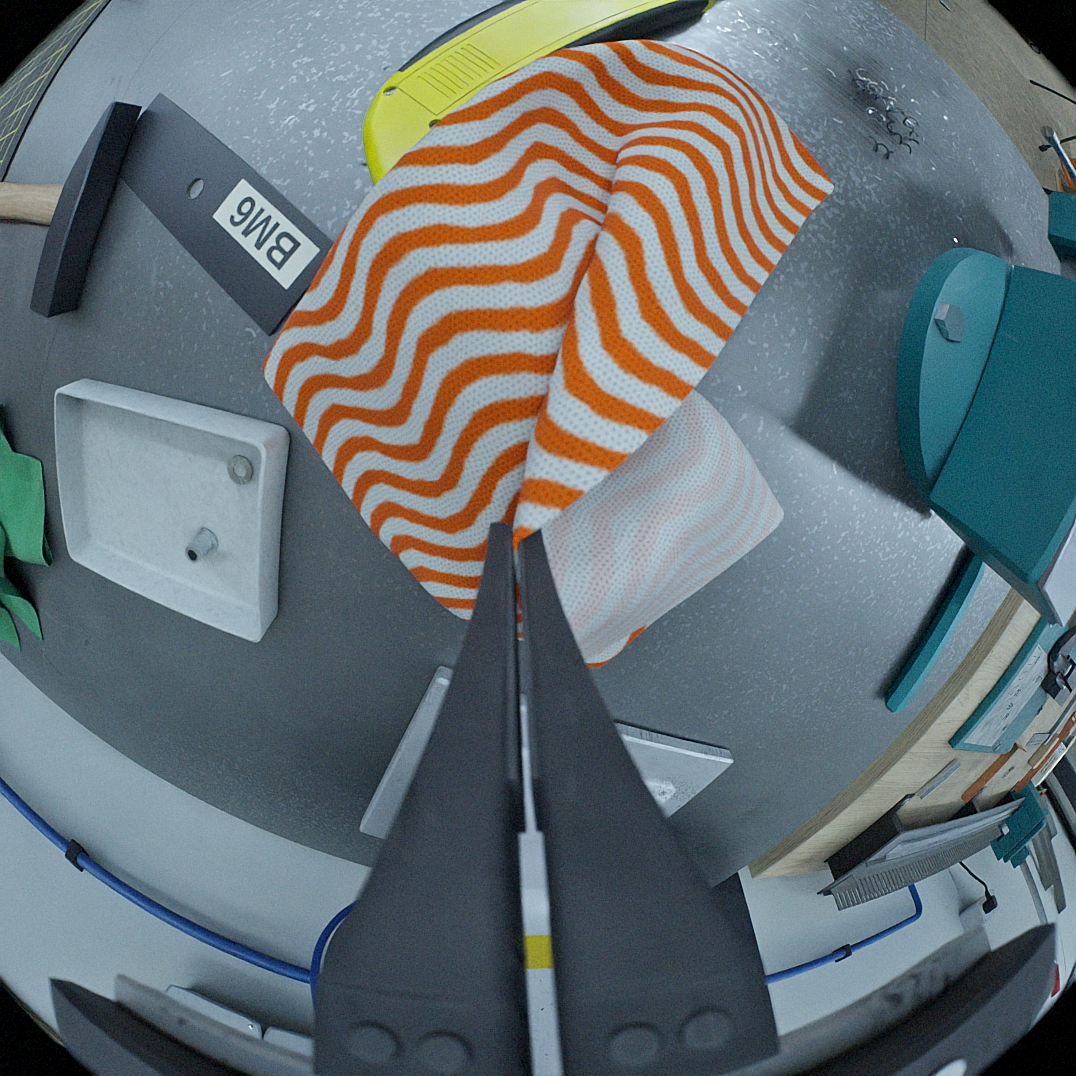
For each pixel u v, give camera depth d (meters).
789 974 0.322
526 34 0.082
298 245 0.127
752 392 0.158
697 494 0.136
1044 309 0.086
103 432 0.148
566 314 0.111
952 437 0.142
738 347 0.150
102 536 0.172
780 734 0.246
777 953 0.373
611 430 0.101
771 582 0.195
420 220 0.097
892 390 0.155
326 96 0.101
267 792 0.268
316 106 0.103
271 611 0.183
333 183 0.119
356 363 0.131
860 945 0.360
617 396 0.102
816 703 0.236
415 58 0.084
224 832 0.307
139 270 0.121
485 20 0.078
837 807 0.388
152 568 0.179
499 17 0.077
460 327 0.109
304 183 0.118
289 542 0.180
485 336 0.109
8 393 0.130
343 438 0.154
